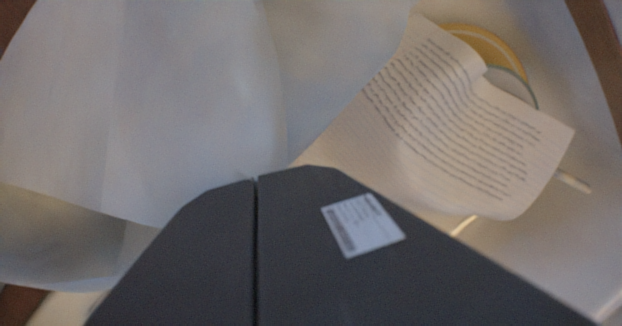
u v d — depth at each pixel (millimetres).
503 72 330
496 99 368
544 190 439
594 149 399
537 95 416
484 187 375
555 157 345
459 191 372
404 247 53
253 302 51
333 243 57
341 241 57
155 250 66
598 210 372
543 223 417
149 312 51
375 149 362
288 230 63
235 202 76
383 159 360
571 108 395
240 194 78
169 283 57
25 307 229
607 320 622
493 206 379
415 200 375
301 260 55
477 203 376
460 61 317
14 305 227
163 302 53
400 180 360
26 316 232
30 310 230
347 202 66
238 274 55
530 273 393
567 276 358
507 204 378
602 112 338
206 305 51
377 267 51
